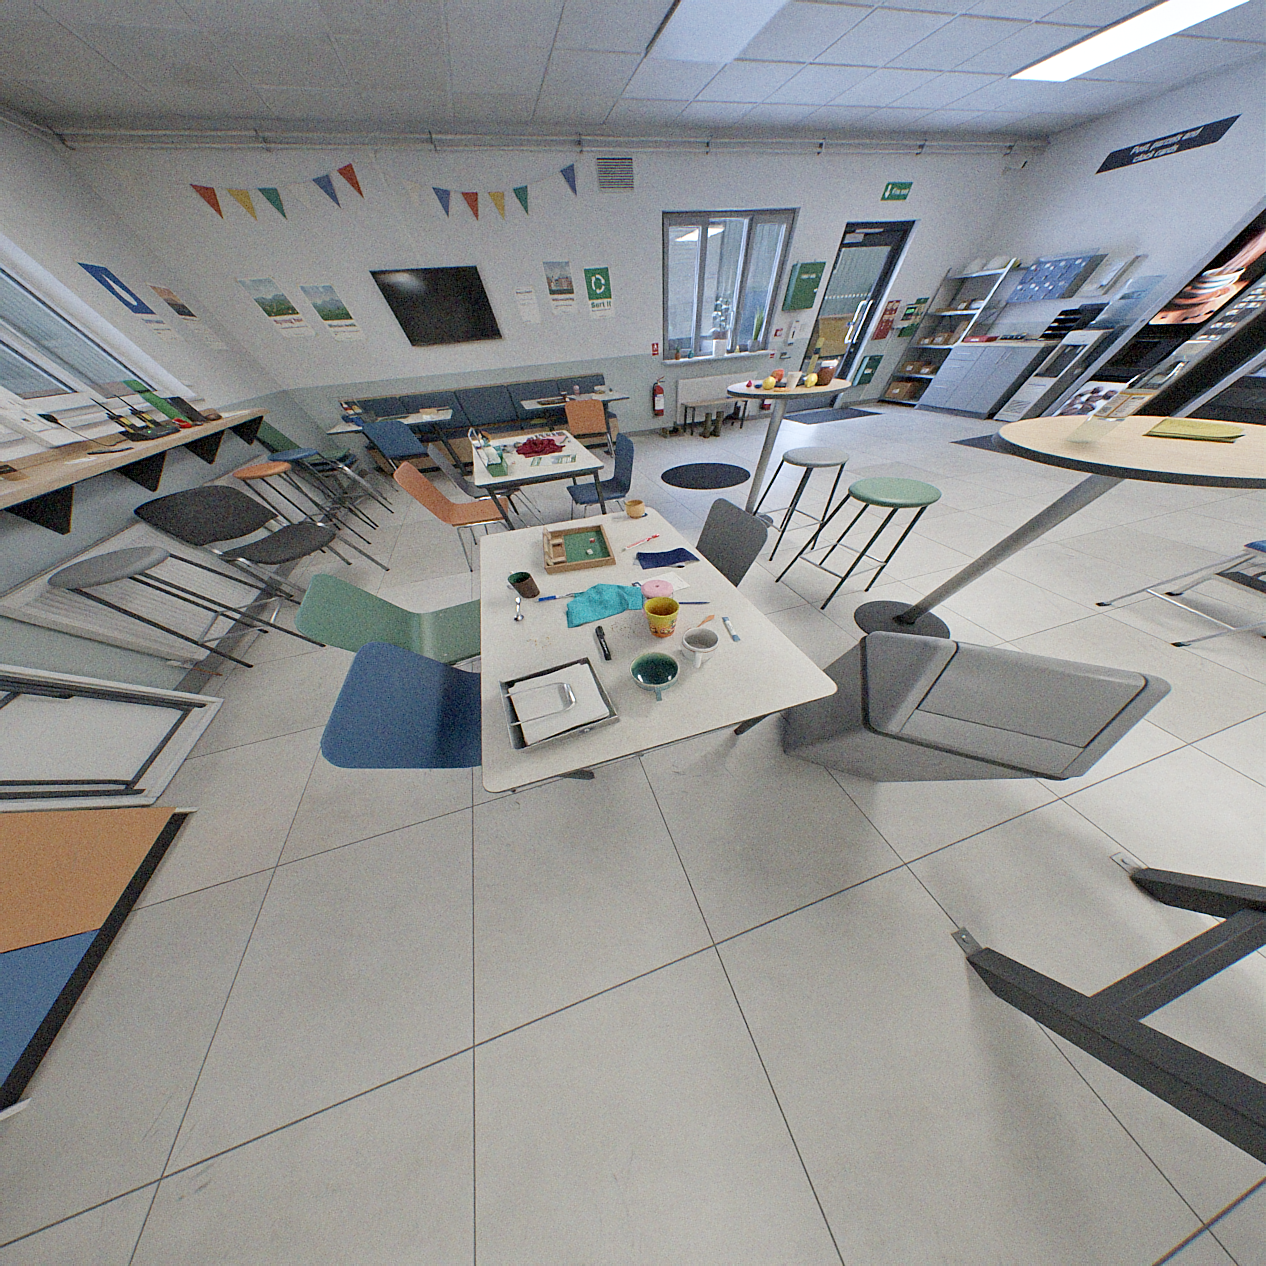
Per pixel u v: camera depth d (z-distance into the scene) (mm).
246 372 2798
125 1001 814
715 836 996
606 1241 564
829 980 768
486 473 1756
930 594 1386
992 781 1061
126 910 942
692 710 608
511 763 554
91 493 1495
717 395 4405
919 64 2103
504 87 2003
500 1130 649
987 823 977
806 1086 665
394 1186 613
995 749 581
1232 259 2343
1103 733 524
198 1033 768
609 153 2581
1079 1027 565
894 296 4050
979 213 3577
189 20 1458
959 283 4133
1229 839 914
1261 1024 686
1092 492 872
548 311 3273
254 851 1044
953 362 4176
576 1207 588
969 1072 665
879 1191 581
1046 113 2813
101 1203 619
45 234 1757
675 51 1819
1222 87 2483
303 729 1372
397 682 743
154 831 1023
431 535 2681
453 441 3741
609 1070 694
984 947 791
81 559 1311
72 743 1090
